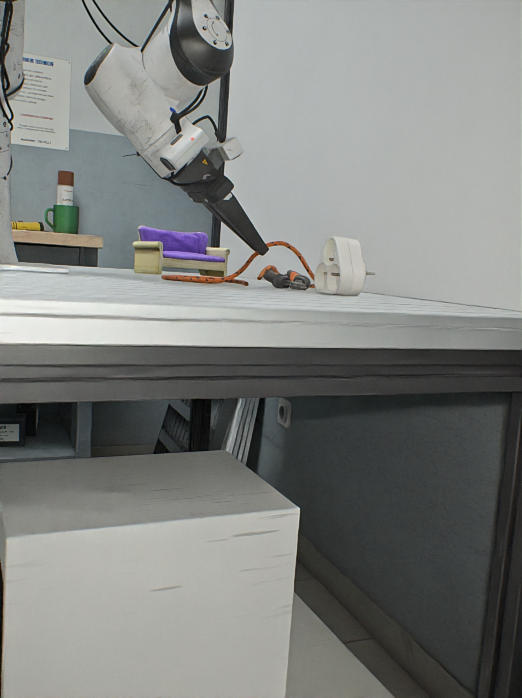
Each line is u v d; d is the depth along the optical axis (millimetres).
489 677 797
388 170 1093
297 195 1389
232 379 569
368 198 1146
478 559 1230
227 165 1758
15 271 1008
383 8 1111
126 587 755
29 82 2369
